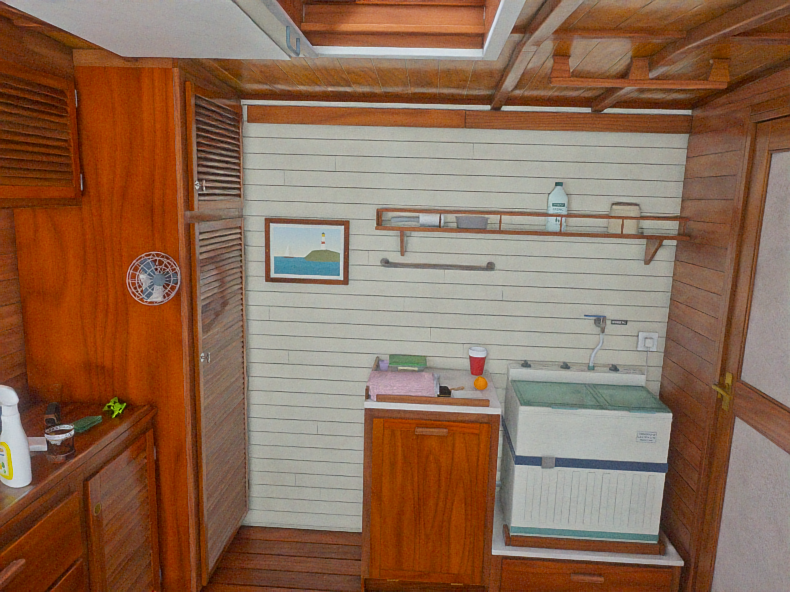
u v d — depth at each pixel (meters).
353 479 2.795
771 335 1.820
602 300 2.578
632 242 2.527
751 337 1.931
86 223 1.996
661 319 2.578
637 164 2.470
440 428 2.196
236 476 2.602
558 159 2.484
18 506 1.387
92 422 1.908
